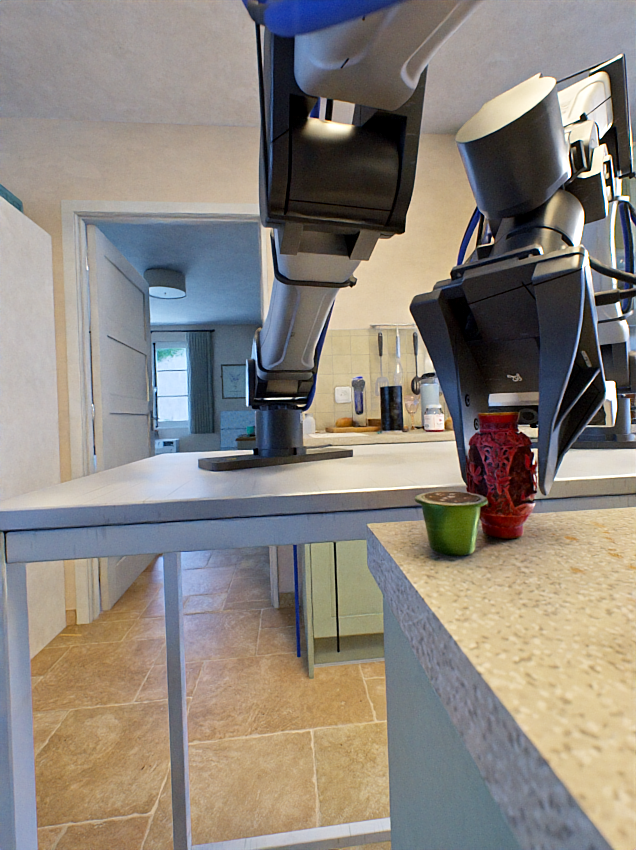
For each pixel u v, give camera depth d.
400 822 0.203
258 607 2.040
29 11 1.417
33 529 0.280
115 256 2.299
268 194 0.229
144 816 0.975
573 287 0.186
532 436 1.510
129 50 1.578
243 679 1.477
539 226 0.257
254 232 3.146
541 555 0.197
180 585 0.707
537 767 0.085
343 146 0.227
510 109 0.229
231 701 1.364
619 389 0.561
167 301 4.854
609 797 0.073
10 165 1.897
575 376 0.232
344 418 1.895
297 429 0.495
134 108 1.869
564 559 0.190
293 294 0.318
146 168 1.960
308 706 1.327
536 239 0.249
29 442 1.689
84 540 0.278
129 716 1.310
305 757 1.128
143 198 1.959
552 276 0.188
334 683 1.438
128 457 2.429
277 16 0.101
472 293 0.228
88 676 1.526
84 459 1.935
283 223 0.252
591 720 0.092
